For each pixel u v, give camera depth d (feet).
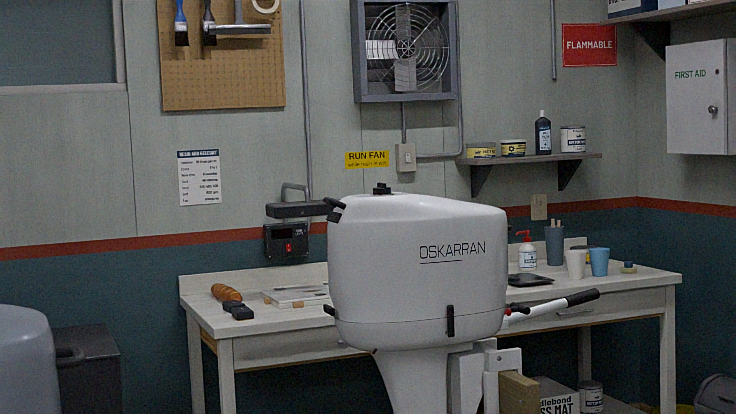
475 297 8.071
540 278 12.353
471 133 13.895
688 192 13.818
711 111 12.370
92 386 10.322
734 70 12.302
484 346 8.644
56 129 11.905
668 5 12.982
